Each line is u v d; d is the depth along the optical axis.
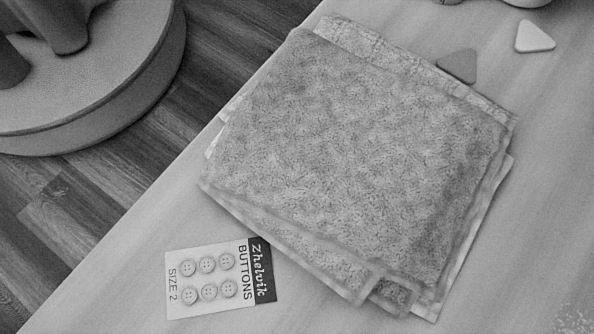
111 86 1.150
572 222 0.298
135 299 0.286
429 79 0.327
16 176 1.254
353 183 0.268
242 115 0.284
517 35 0.365
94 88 1.150
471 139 0.278
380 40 0.342
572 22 0.375
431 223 0.268
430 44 0.369
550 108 0.338
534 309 0.275
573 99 0.341
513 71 0.354
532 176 0.314
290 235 0.276
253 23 1.475
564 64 0.356
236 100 0.341
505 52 0.363
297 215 0.273
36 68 1.186
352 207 0.264
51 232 1.177
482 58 0.361
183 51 1.428
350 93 0.295
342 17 0.353
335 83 0.298
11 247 1.163
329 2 0.393
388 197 0.264
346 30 0.346
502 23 0.376
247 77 1.379
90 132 1.217
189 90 1.364
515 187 0.311
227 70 1.393
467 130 0.278
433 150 0.274
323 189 0.270
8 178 1.252
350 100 0.293
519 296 0.279
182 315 0.280
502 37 0.370
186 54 1.427
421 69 0.330
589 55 0.359
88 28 1.242
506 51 0.363
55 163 1.269
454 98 0.285
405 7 0.387
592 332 0.267
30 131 1.122
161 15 1.254
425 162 0.272
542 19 0.377
